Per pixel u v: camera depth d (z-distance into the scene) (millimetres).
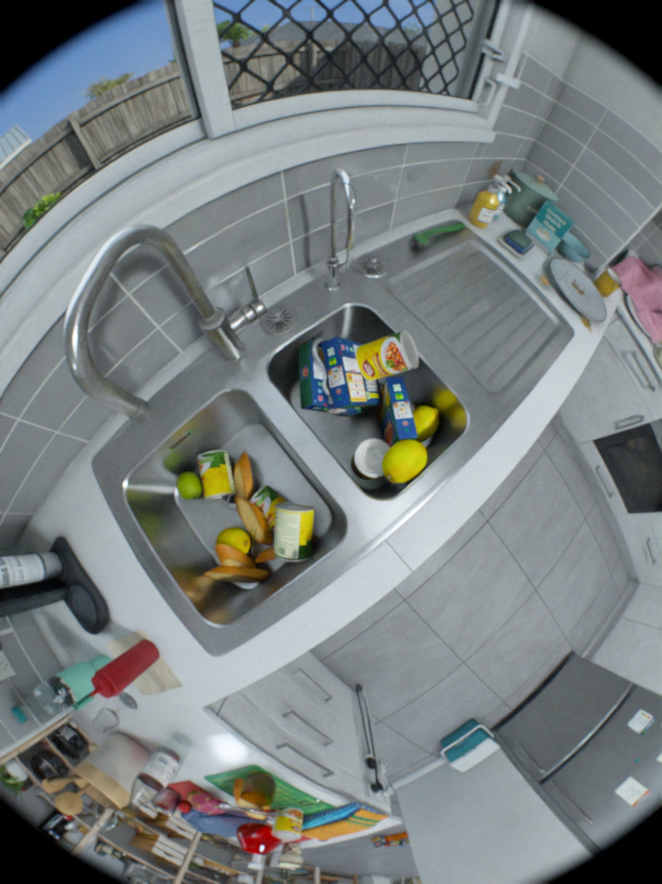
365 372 537
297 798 319
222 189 264
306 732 568
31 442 334
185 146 214
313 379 516
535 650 1176
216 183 249
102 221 195
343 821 265
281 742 464
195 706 385
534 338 563
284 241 452
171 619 426
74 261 207
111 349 374
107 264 154
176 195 229
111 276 272
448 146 375
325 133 263
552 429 1441
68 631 394
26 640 304
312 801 317
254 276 487
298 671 832
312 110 227
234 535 571
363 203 465
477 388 521
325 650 1200
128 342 394
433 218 628
